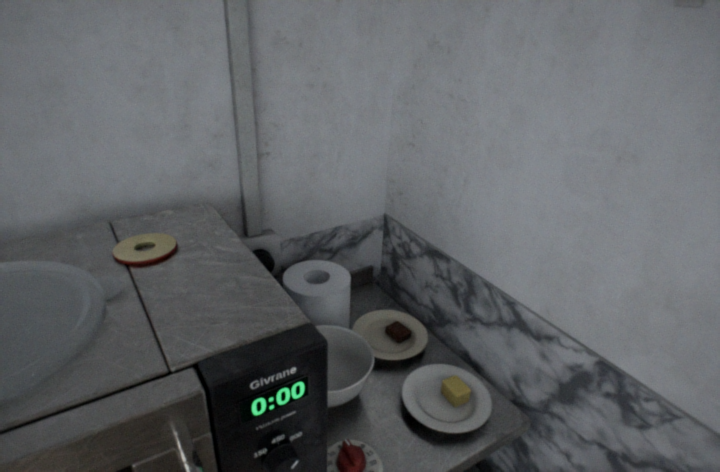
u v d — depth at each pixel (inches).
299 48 27.10
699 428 19.58
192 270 19.58
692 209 18.00
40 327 16.23
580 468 25.40
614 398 22.65
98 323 16.50
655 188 18.95
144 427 13.57
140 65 23.27
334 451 22.98
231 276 19.29
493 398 27.59
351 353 28.39
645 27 17.93
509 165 24.85
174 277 19.10
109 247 20.97
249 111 26.45
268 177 29.48
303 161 30.31
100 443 13.02
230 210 29.06
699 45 16.62
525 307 26.05
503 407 27.03
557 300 24.24
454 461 23.92
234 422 15.36
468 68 25.69
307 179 31.03
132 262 19.74
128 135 24.30
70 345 15.51
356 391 25.17
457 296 30.75
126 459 13.71
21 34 20.43
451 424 25.19
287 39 26.53
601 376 22.98
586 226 21.90
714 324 18.27
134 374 14.49
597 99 20.11
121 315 16.92
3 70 20.61
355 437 24.98
